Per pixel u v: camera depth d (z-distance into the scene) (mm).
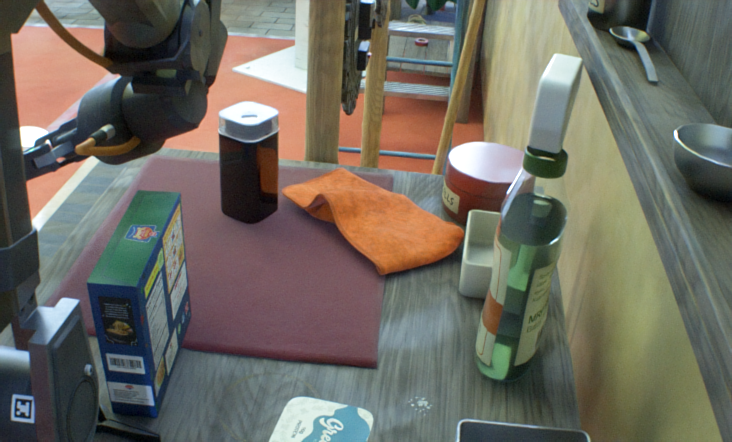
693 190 403
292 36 3841
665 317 602
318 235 818
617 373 725
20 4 307
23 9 311
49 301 691
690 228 343
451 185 853
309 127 995
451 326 703
